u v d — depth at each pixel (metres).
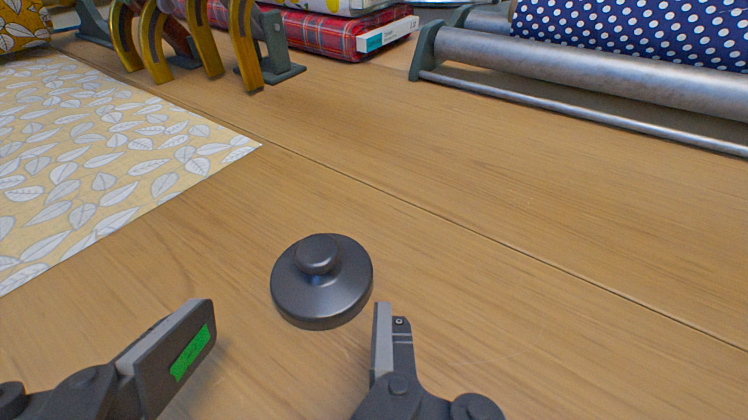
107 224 0.221
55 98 0.372
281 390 0.144
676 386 0.144
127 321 0.169
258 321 0.169
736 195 0.240
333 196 0.242
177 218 0.226
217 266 0.195
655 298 0.177
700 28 0.273
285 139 0.303
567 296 0.178
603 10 0.303
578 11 0.313
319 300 0.161
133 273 0.191
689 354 0.155
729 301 0.175
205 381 0.147
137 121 0.330
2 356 0.156
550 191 0.244
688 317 0.169
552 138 0.301
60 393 0.075
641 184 0.250
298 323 0.160
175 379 0.101
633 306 0.173
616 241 0.207
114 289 0.183
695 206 0.231
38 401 0.078
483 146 0.291
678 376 0.147
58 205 0.236
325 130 0.314
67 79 0.414
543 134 0.306
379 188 0.249
